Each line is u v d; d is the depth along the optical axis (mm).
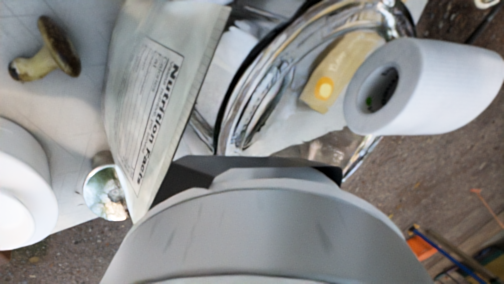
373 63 136
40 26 177
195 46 112
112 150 210
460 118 148
